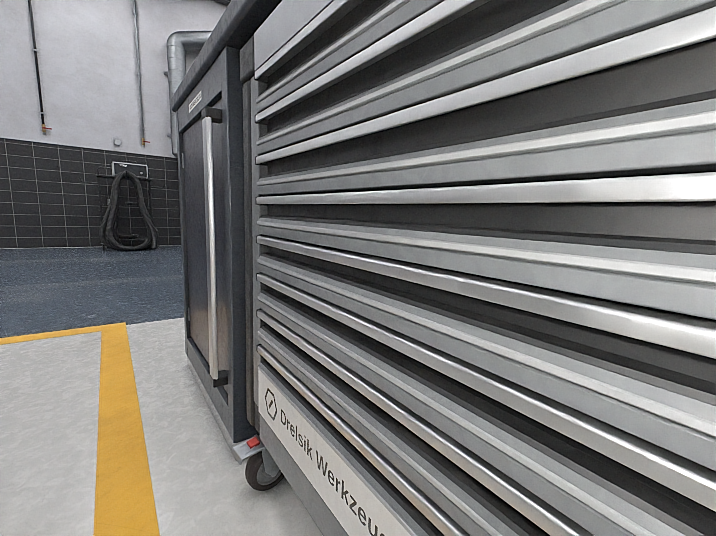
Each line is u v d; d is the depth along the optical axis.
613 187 0.195
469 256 0.279
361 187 0.392
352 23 0.421
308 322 0.524
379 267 0.367
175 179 5.599
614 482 0.214
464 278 0.282
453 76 0.282
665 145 0.179
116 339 1.620
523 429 0.263
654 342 0.184
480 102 0.260
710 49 0.179
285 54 0.524
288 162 0.589
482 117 0.285
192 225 1.176
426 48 0.329
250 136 0.685
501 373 0.262
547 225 0.248
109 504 0.732
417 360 0.329
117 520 0.696
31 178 4.646
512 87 0.239
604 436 0.206
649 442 0.199
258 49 0.610
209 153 0.786
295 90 0.513
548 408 0.232
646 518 0.198
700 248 0.175
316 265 0.530
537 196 0.229
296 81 0.505
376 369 0.386
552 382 0.232
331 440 0.485
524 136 0.240
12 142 4.502
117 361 1.393
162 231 5.597
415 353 0.330
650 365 0.204
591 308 0.207
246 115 0.686
